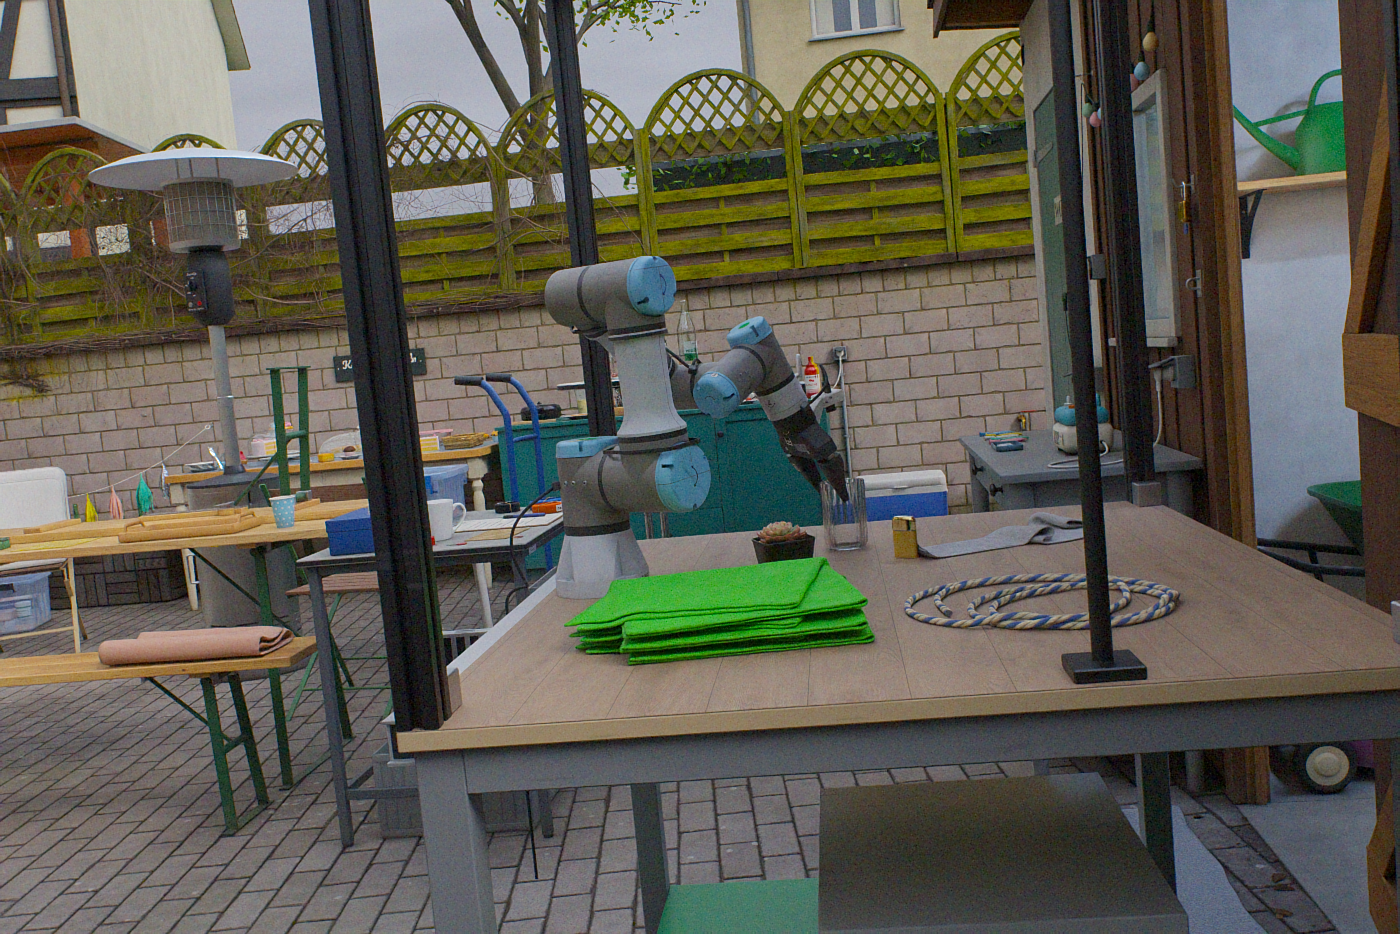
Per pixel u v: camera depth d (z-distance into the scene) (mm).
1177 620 1249
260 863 3137
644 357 1582
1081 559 1612
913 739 1081
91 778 4004
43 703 5118
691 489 1602
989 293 7066
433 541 3144
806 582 1369
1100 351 4072
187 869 3144
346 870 3040
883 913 1329
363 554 3100
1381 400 1610
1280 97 3814
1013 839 1488
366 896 2875
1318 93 3801
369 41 1083
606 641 1372
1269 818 2816
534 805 3205
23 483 6154
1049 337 5121
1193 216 2840
